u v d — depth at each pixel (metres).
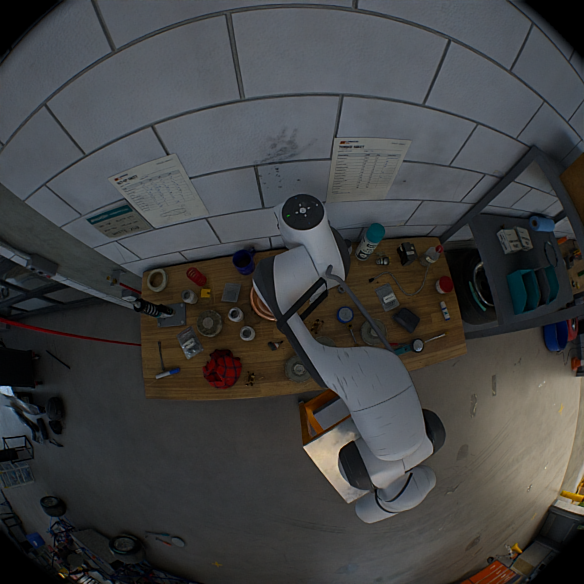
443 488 1.365
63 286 1.295
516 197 0.655
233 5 0.134
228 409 1.653
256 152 0.488
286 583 1.043
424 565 0.983
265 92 0.329
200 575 1.026
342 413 1.351
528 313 0.677
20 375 1.247
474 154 0.472
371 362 0.304
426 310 0.934
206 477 1.480
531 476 1.166
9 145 0.145
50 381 1.635
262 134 0.436
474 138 0.410
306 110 0.382
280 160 0.527
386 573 1.020
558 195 0.317
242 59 0.248
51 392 1.599
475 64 0.190
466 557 0.871
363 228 0.942
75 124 0.238
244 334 0.895
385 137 0.459
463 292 1.023
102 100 0.225
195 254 0.965
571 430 1.211
